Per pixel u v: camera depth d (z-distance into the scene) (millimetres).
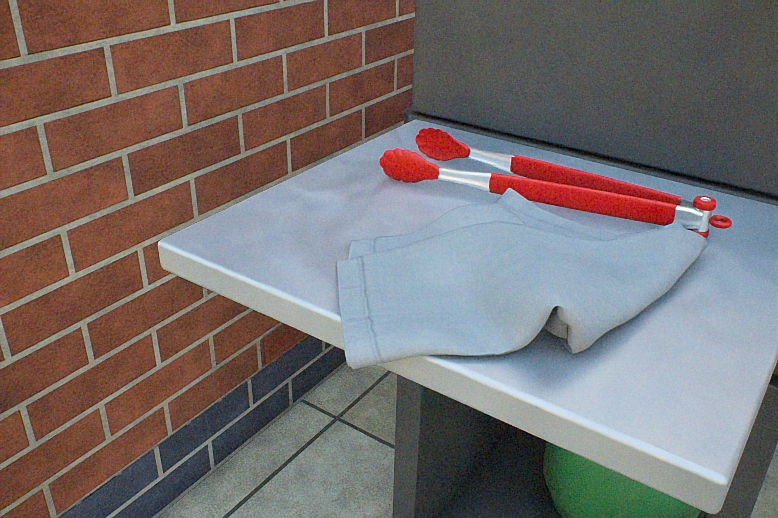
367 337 424
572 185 612
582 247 509
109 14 944
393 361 441
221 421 1384
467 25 717
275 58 1220
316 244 536
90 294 1050
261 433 1505
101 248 1042
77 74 932
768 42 575
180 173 1123
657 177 659
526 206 591
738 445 364
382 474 1413
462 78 744
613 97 663
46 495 1092
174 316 1203
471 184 609
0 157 881
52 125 924
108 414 1146
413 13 1518
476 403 415
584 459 1108
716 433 370
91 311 1060
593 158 703
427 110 783
